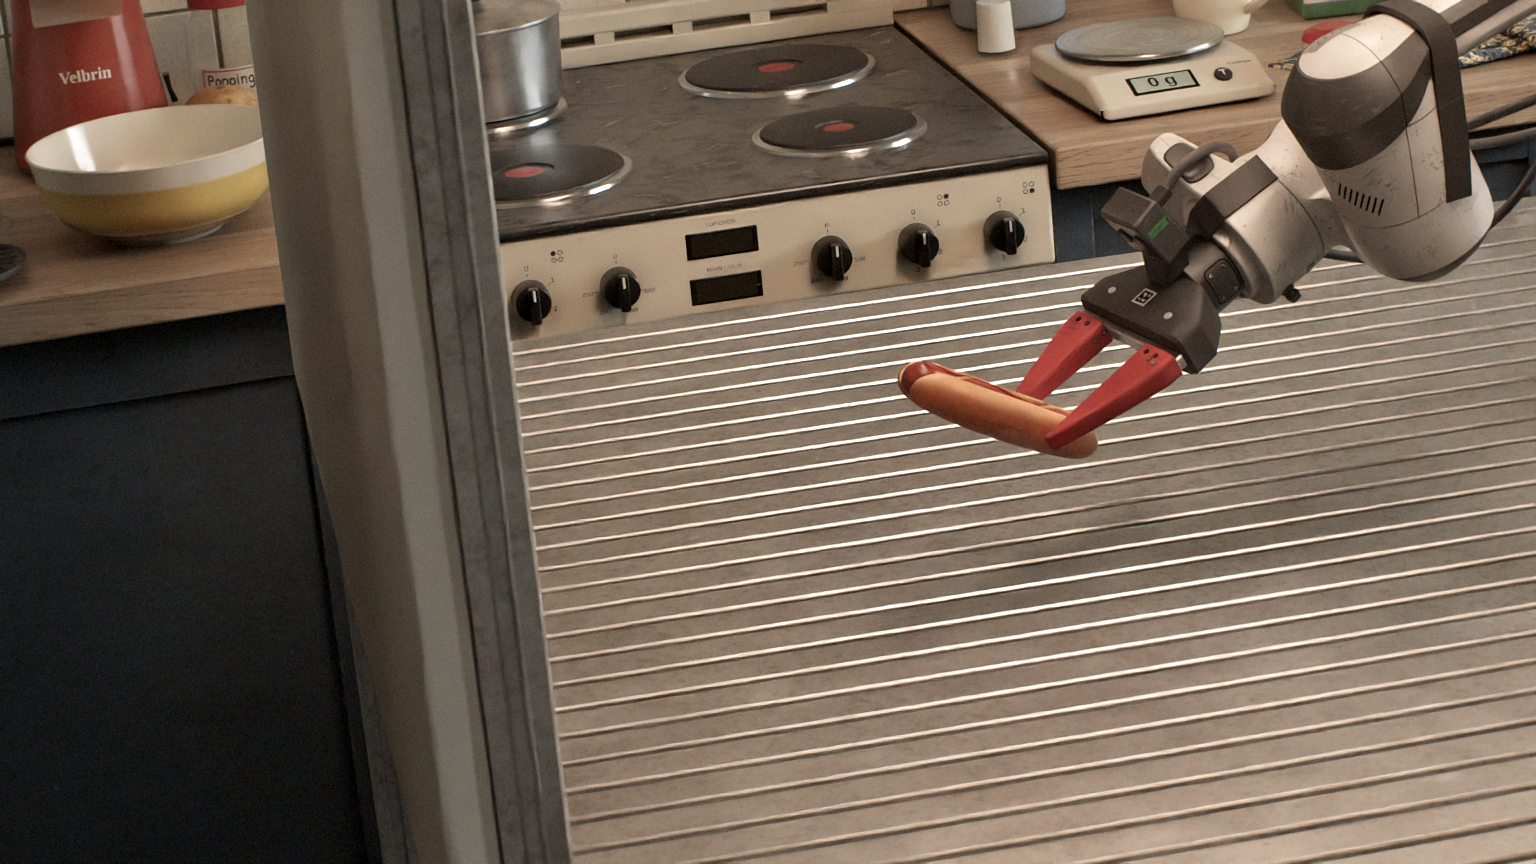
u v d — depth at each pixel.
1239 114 3.429
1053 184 3.399
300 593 3.397
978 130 3.465
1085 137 3.399
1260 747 2.229
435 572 1.613
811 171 3.380
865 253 3.369
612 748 2.318
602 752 2.314
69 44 3.563
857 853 2.144
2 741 3.379
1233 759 2.217
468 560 1.529
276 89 2.611
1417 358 2.893
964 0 3.828
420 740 1.957
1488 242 3.159
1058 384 2.548
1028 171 3.378
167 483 3.341
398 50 1.463
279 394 3.339
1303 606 2.432
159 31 3.787
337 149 1.906
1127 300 2.541
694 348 3.078
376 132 1.572
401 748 2.190
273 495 3.365
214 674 3.402
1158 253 2.502
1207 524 2.589
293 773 3.446
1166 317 2.502
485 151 1.480
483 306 1.498
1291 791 2.167
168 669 3.392
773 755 2.286
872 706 2.343
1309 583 2.469
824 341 3.069
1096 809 2.169
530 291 3.281
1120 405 2.487
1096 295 2.564
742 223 3.337
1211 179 2.534
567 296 3.323
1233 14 3.713
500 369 1.508
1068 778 2.214
